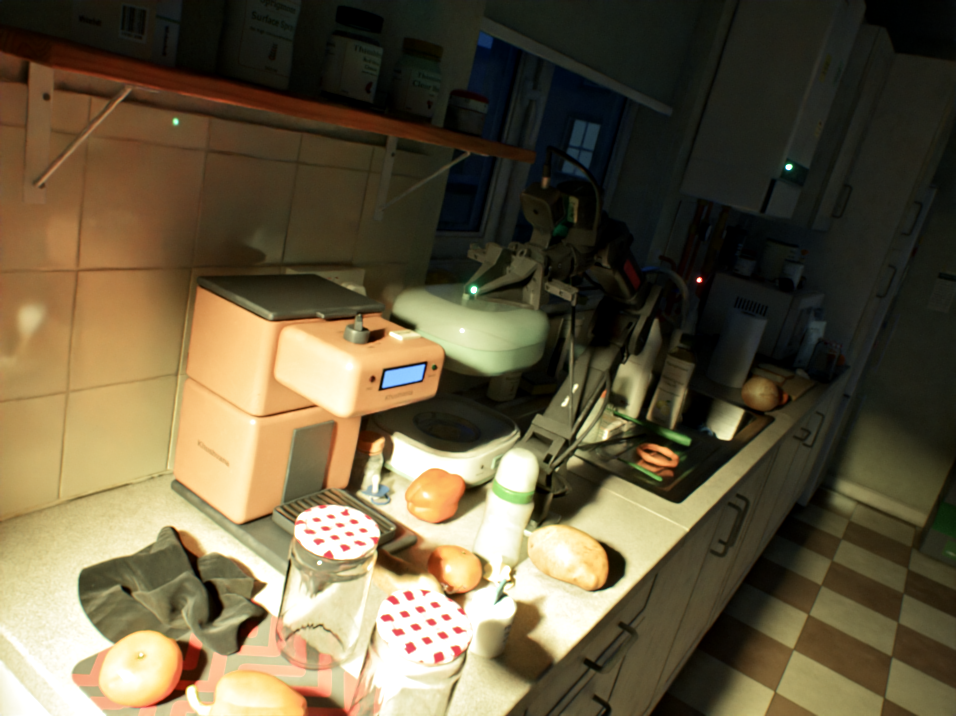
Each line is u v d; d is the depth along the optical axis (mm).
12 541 846
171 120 874
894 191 2955
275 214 1054
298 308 895
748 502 1760
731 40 2236
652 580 1294
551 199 855
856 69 2627
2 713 746
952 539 3633
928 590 3341
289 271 1105
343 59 898
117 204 857
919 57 2854
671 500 1380
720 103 2276
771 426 1999
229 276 957
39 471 896
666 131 2291
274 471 950
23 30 637
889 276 3346
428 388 931
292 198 1070
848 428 4202
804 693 2413
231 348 899
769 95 2198
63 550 852
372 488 1139
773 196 2240
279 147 1017
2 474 859
